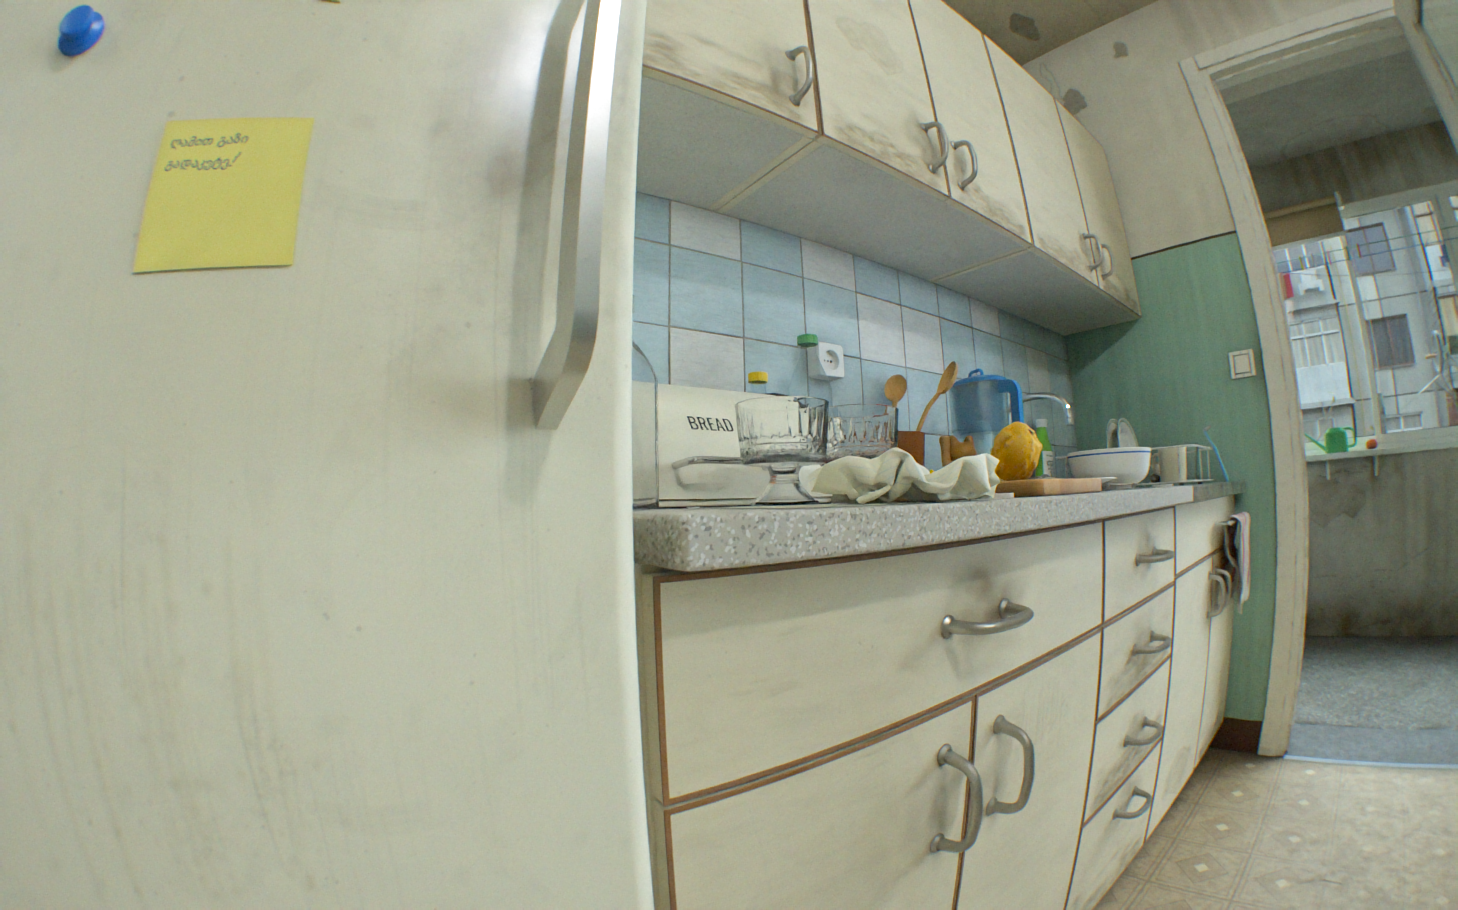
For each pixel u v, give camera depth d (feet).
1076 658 2.026
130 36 0.451
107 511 0.480
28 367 0.408
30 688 0.366
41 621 0.397
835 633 1.302
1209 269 4.610
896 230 3.691
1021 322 5.472
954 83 3.507
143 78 0.481
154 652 0.499
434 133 0.767
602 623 0.868
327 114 0.669
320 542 0.653
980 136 3.587
